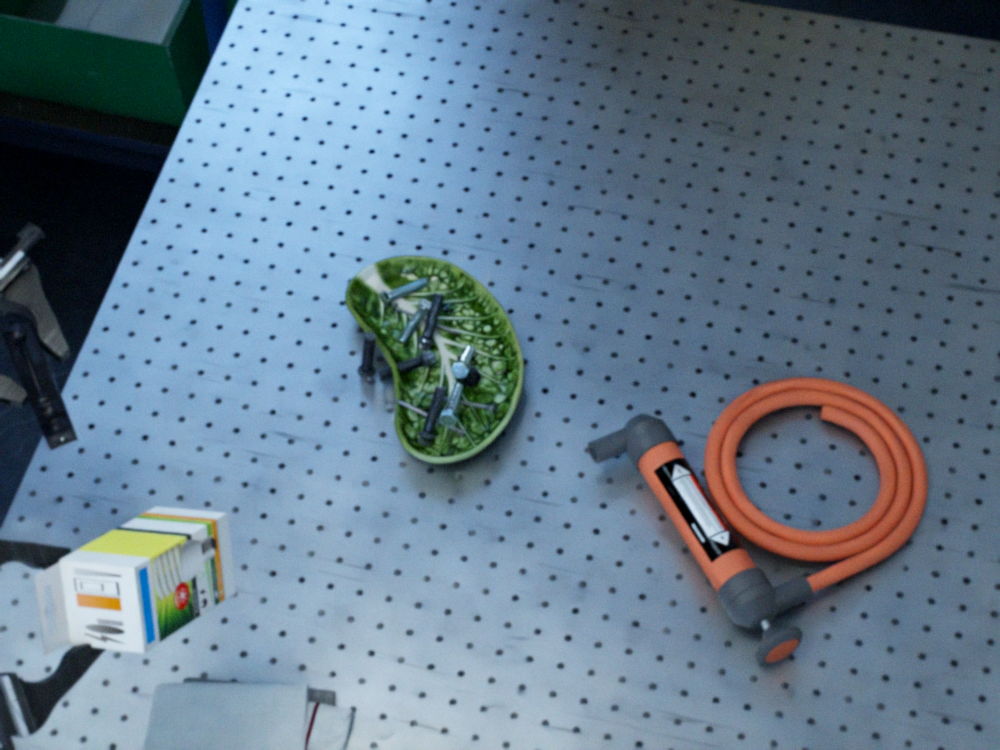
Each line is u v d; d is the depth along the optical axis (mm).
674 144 1873
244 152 1896
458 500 1673
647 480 1650
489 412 1710
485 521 1660
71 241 2764
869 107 1885
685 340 1750
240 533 1666
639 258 1802
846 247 1796
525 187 1854
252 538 1663
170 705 1566
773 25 1949
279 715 1556
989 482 1655
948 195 1823
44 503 1693
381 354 1759
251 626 1621
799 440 1687
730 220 1820
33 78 2593
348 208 1852
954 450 1674
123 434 1727
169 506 1685
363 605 1623
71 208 2797
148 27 2658
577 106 1905
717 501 1633
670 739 1545
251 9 1999
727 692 1564
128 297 1808
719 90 1907
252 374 1754
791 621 1595
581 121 1895
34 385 1442
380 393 1736
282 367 1757
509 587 1625
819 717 1548
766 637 1557
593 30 1958
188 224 1851
